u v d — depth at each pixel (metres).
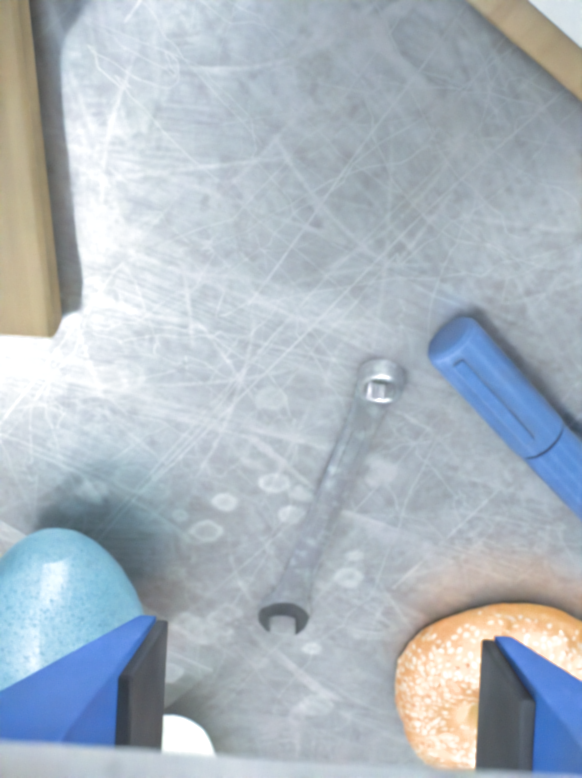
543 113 0.274
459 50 0.266
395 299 0.309
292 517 0.361
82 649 0.142
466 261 0.300
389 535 0.363
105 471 0.355
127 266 0.308
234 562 0.375
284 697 0.417
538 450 0.316
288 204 0.294
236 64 0.272
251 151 0.285
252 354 0.323
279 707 0.420
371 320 0.314
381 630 0.391
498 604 0.373
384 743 0.429
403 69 0.270
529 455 0.318
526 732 0.133
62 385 0.335
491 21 0.258
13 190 0.283
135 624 0.159
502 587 0.374
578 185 0.285
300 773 0.051
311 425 0.338
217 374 0.329
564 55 0.261
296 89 0.275
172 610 0.392
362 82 0.272
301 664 0.405
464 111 0.275
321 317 0.314
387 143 0.282
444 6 0.260
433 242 0.298
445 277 0.304
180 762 0.052
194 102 0.278
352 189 0.290
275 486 0.354
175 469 0.352
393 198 0.291
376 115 0.277
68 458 0.352
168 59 0.272
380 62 0.269
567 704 0.127
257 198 0.293
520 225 0.293
